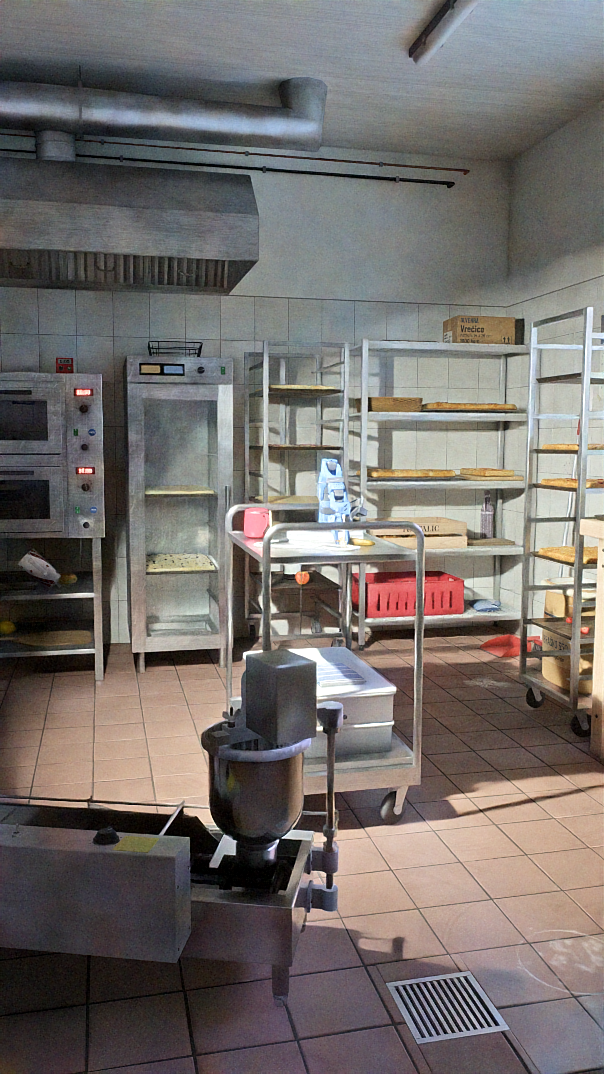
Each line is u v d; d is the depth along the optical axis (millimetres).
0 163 3905
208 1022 1783
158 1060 1675
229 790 1845
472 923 2154
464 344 4886
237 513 5173
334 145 5046
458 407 4980
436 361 5354
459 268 5325
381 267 5215
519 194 5226
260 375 5119
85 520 4159
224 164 4947
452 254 5306
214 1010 1821
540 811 2809
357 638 5248
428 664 4644
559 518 3831
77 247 3821
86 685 4222
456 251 5310
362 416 4792
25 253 4596
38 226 3776
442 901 2255
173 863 1684
